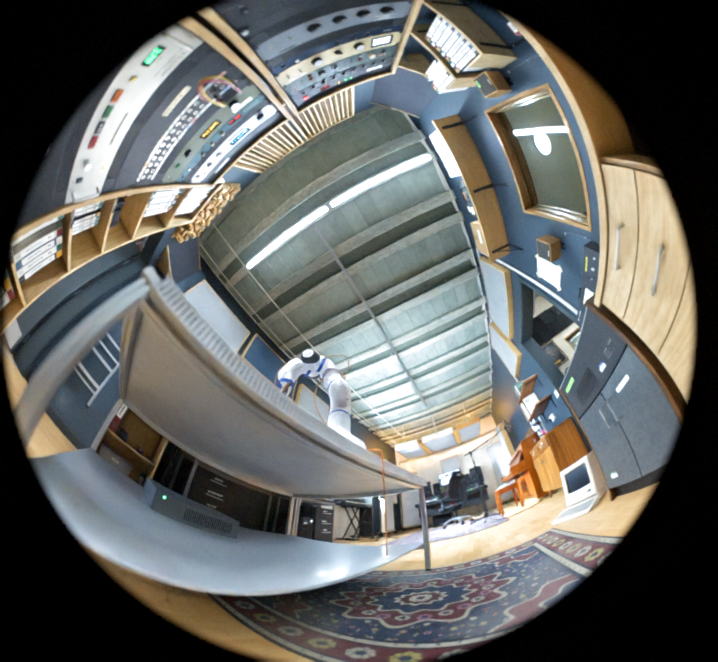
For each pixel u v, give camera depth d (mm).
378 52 218
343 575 252
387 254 2554
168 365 369
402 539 1891
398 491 1044
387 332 3366
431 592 208
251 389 349
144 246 1381
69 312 478
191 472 928
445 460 4912
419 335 3301
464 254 2470
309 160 1907
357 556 492
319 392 4131
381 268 2742
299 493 1337
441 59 298
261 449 618
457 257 2506
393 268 2733
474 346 3433
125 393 566
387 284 2877
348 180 2070
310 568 292
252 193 2117
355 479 828
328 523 1724
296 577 204
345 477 801
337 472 741
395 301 3030
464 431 4106
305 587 155
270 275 2820
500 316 2328
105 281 937
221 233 2408
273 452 623
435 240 2464
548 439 1080
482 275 2568
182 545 144
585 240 530
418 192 2107
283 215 2267
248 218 2316
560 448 910
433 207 2146
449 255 2567
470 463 4432
